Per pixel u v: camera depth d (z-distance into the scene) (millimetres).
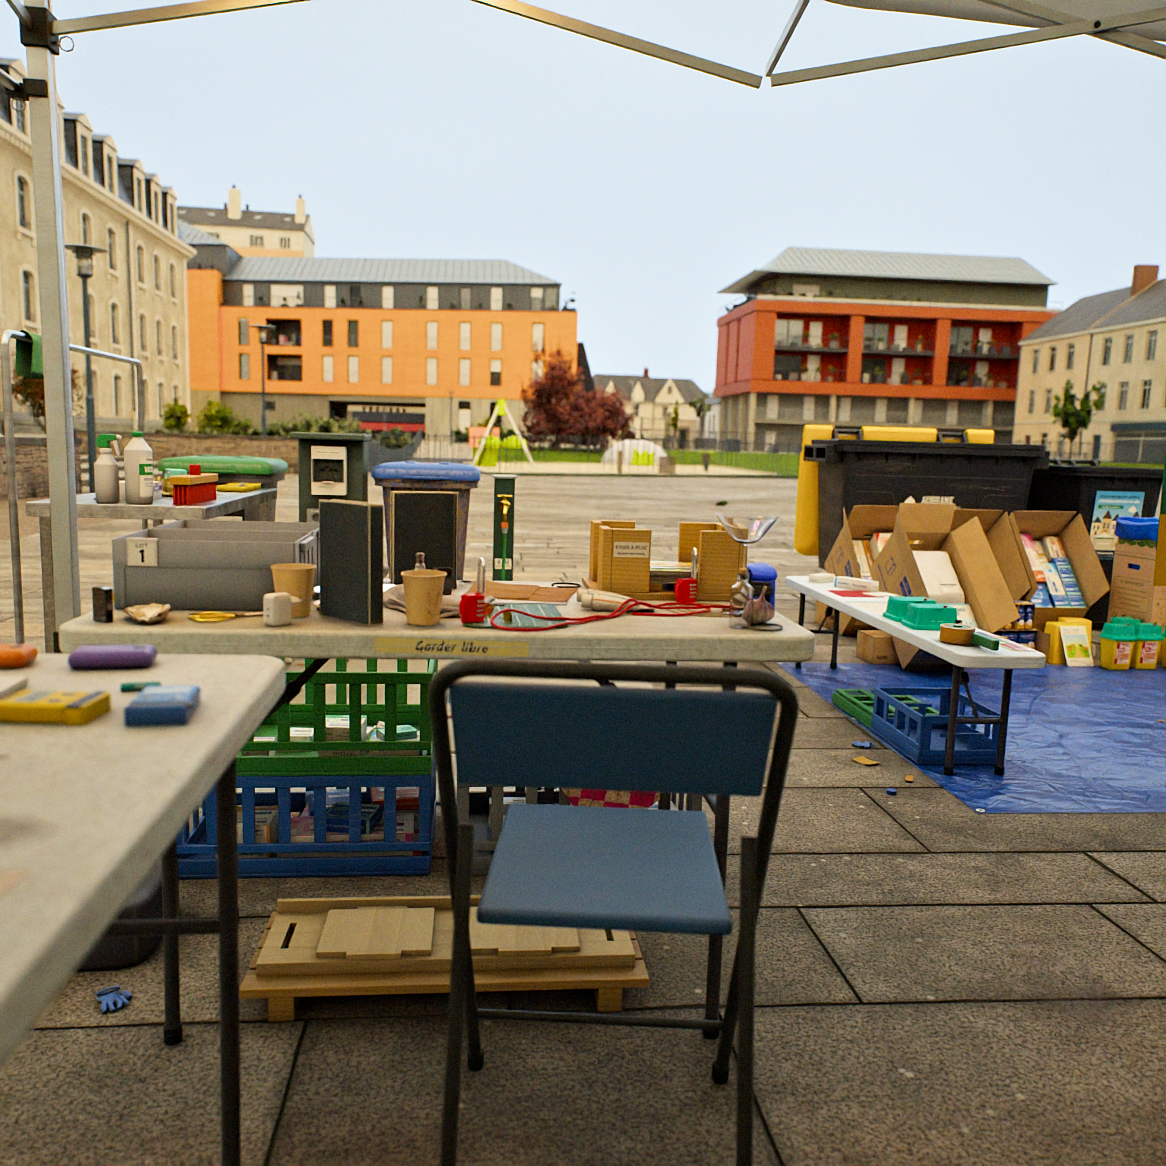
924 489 6101
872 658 4980
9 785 867
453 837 1321
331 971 1857
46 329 2075
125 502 3337
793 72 2155
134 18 2014
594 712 1169
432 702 1168
